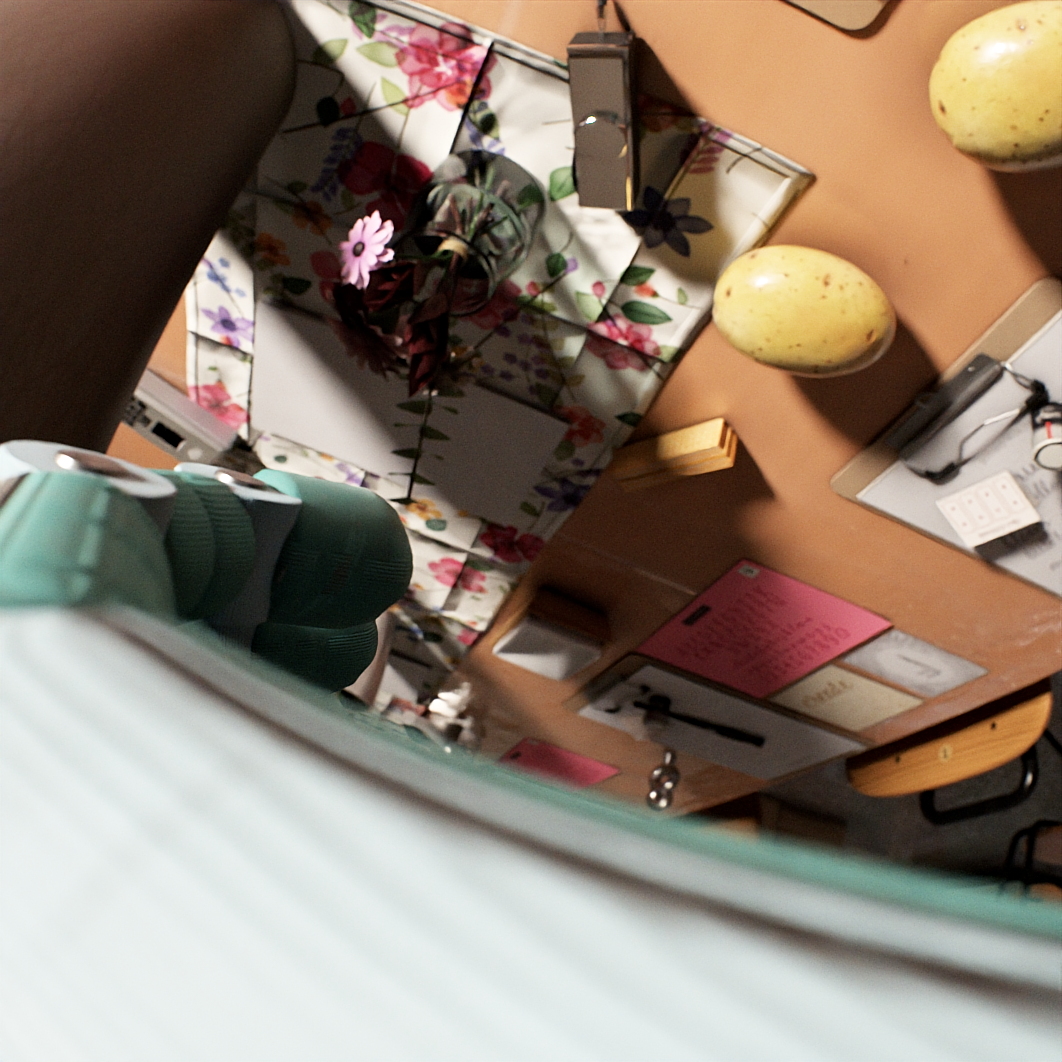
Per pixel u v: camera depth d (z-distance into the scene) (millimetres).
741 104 370
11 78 251
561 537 758
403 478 735
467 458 682
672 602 801
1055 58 251
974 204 372
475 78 396
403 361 433
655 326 513
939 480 543
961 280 413
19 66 255
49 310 264
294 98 432
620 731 1145
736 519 661
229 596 68
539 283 510
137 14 299
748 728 1001
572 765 1341
